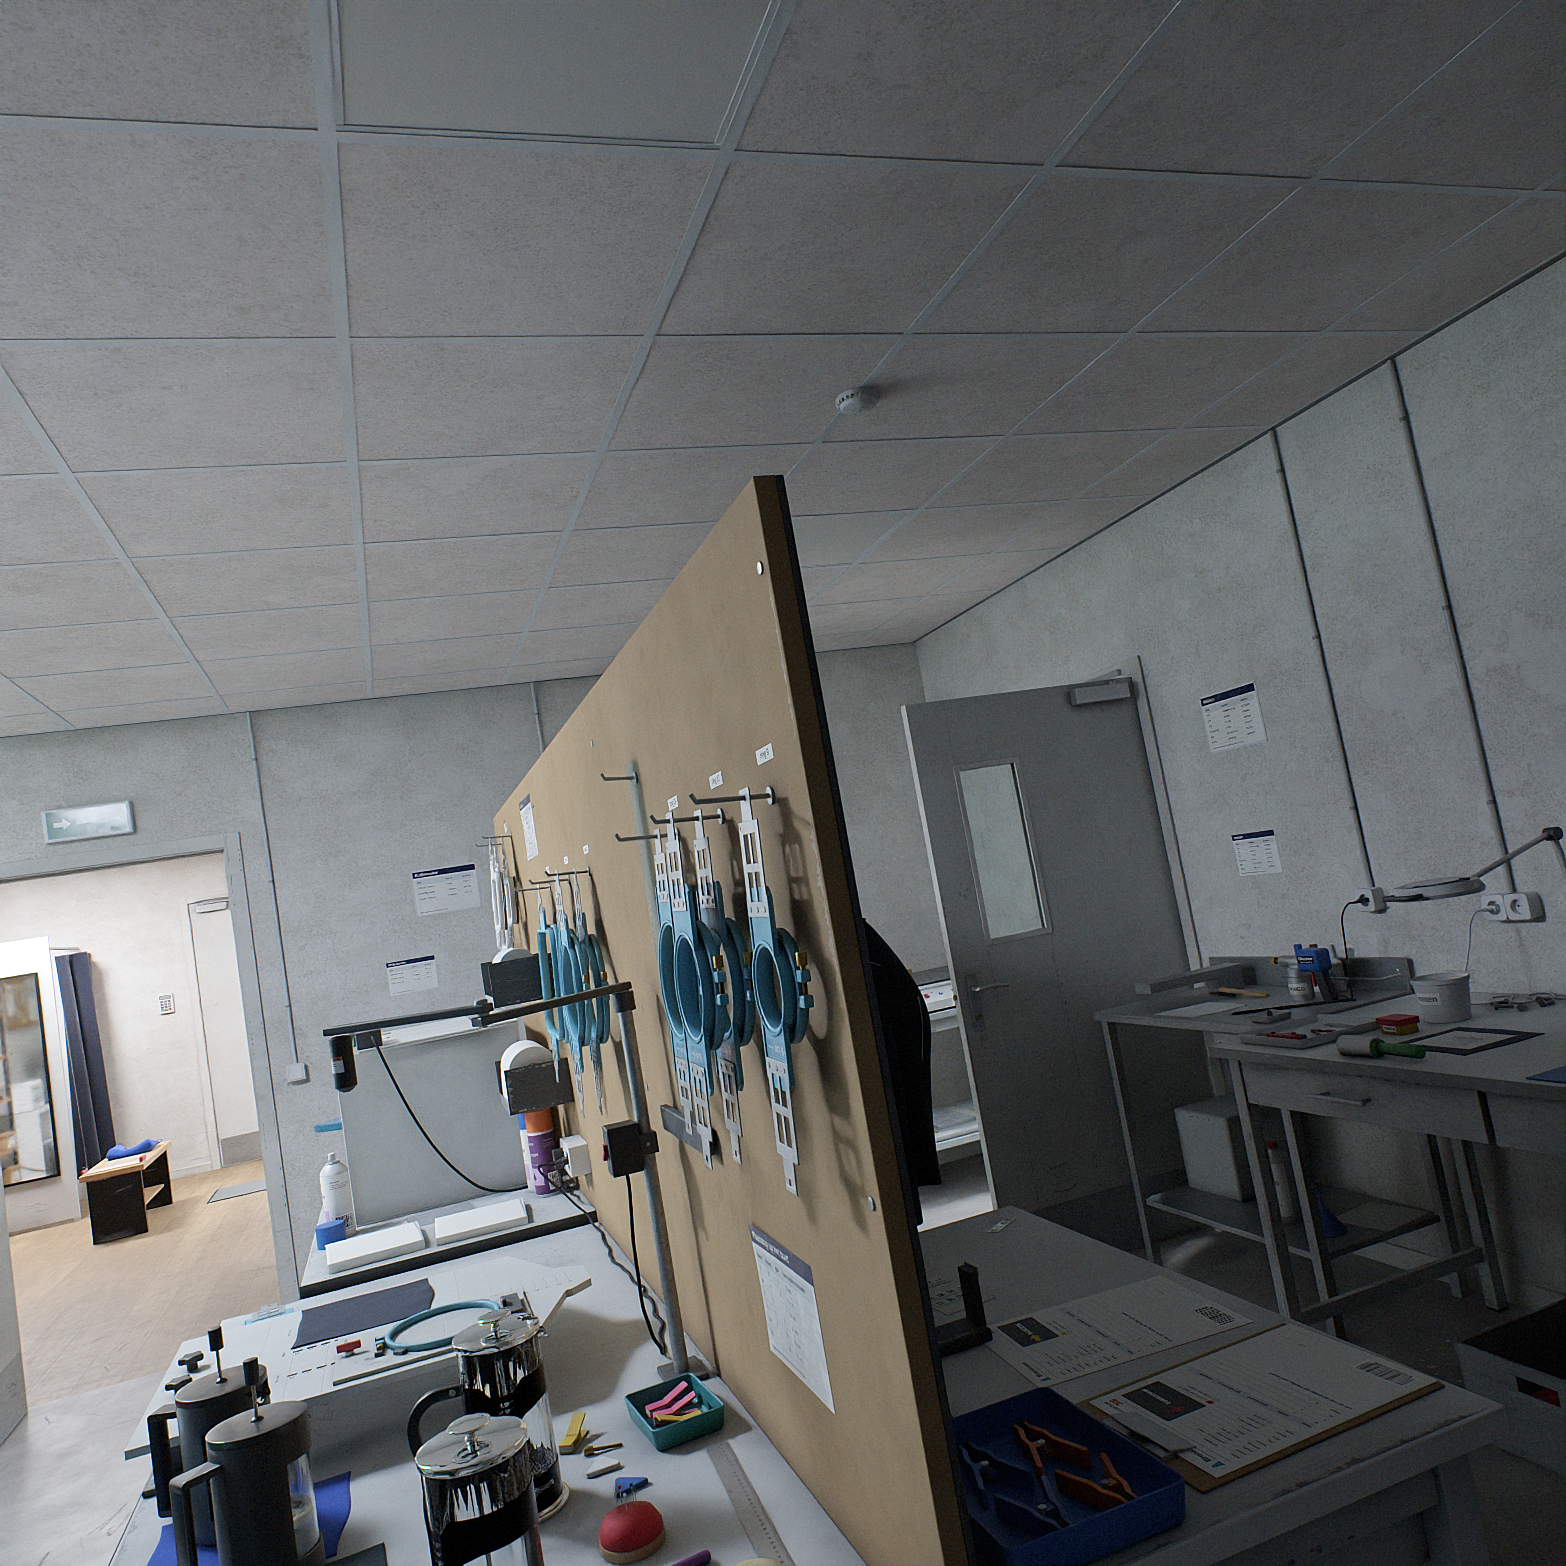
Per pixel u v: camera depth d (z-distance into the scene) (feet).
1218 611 13.584
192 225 6.021
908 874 20.262
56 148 5.318
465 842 17.995
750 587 3.620
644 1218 6.888
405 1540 4.492
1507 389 9.948
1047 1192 13.851
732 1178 4.808
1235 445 12.723
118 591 11.211
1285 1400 4.105
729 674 3.939
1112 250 7.953
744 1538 4.096
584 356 8.149
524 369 8.186
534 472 10.070
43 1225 28.521
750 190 6.557
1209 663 13.843
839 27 5.414
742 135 6.066
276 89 5.195
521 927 11.065
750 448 10.360
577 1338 6.343
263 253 6.357
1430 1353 10.374
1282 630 12.697
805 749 3.398
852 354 8.854
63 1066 28.679
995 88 6.042
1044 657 17.108
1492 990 10.857
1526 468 9.883
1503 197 8.168
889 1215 3.282
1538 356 9.660
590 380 8.528
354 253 6.498
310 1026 16.949
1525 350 9.756
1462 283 9.500
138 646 13.082
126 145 5.376
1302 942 13.033
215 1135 32.578
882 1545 3.654
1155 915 14.840
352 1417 5.791
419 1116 9.844
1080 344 9.393
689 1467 4.679
